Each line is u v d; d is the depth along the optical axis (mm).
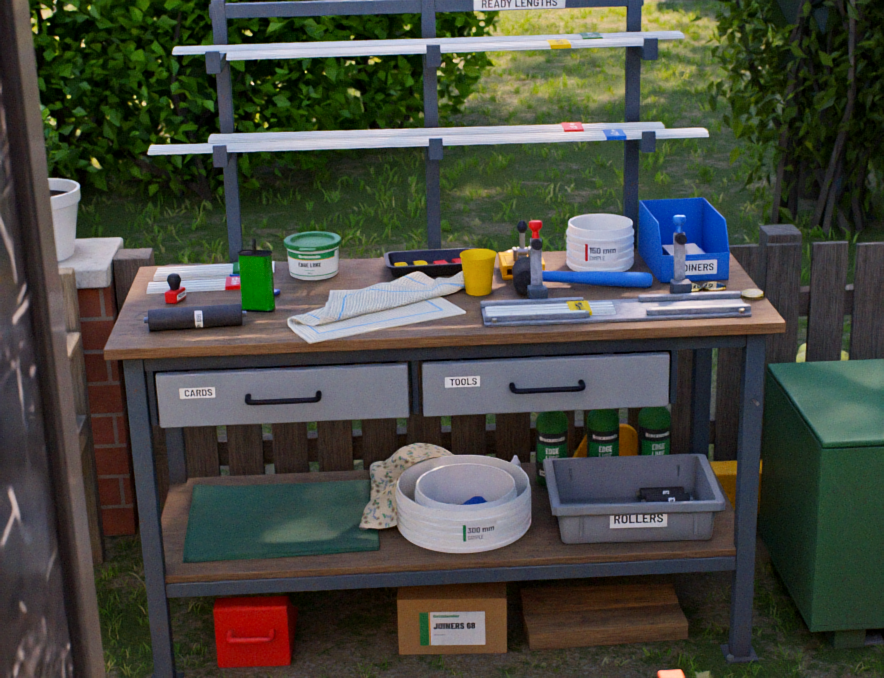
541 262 3223
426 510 3315
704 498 3438
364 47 3291
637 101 3490
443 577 3290
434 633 3424
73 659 1355
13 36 1181
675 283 3224
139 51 6703
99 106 7180
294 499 3571
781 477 3581
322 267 3418
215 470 4009
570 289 3327
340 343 3059
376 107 8027
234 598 3399
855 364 3651
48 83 7311
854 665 3328
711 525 3340
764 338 3144
